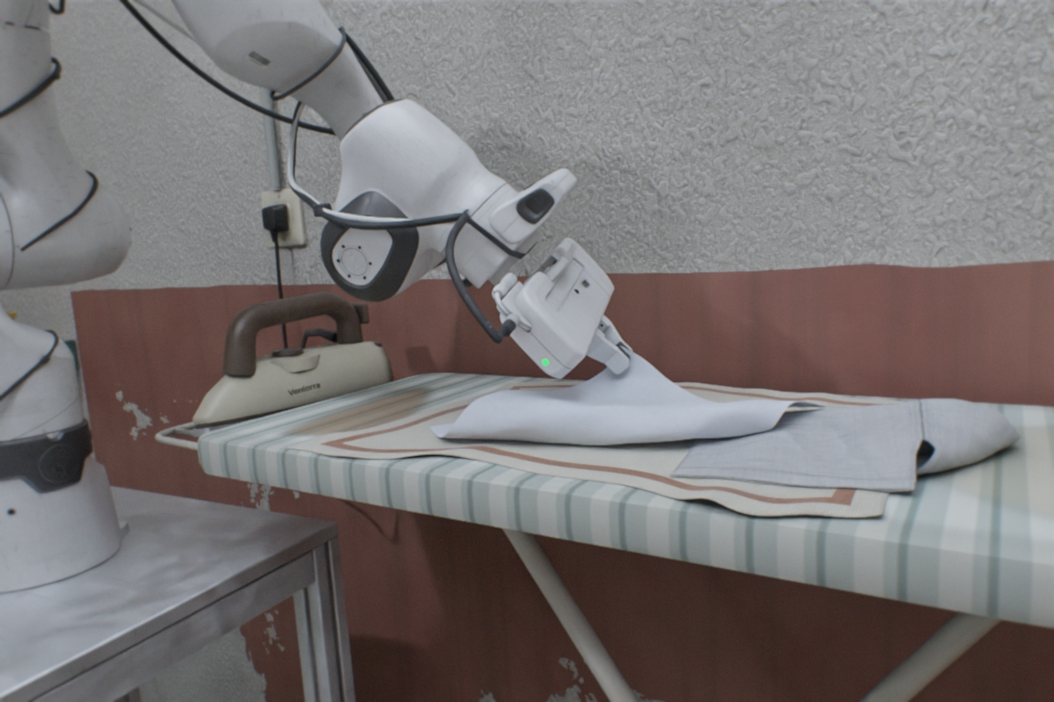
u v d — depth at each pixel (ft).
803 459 1.648
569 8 2.781
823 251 2.445
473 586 3.486
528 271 3.057
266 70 2.159
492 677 3.513
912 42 2.222
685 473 1.661
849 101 2.336
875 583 1.304
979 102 2.158
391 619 3.819
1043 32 2.055
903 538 1.289
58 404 2.406
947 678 2.448
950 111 2.199
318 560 2.669
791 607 2.690
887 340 2.384
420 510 1.861
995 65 2.124
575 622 2.242
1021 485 1.496
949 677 2.445
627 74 2.703
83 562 2.437
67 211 2.376
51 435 2.385
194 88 3.983
